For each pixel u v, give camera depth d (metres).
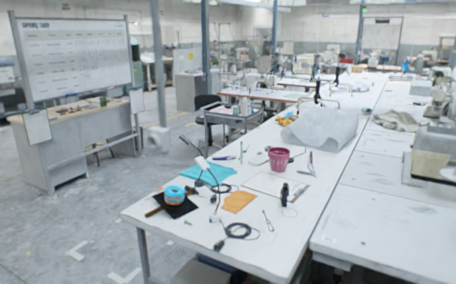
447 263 1.099
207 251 1.217
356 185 1.675
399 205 1.478
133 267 2.154
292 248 1.209
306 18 11.211
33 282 2.008
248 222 1.377
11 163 3.862
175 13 9.866
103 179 3.449
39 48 2.732
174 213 1.421
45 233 2.510
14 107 5.799
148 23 8.181
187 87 6.128
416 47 10.337
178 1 9.893
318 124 2.811
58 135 3.086
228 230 1.316
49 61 2.832
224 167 1.909
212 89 6.645
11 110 5.573
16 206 2.899
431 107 2.950
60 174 3.172
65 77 2.997
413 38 10.304
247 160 2.037
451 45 9.835
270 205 1.511
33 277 2.050
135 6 8.400
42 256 2.248
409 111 3.219
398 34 8.427
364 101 3.727
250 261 1.141
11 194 3.115
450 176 1.332
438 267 1.081
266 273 1.096
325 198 1.559
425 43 10.174
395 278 2.042
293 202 1.530
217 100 3.734
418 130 1.749
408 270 1.070
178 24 10.083
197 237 1.276
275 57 5.503
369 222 1.348
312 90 8.560
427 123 2.696
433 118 2.960
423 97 3.908
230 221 1.385
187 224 1.363
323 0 11.351
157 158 4.022
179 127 5.309
